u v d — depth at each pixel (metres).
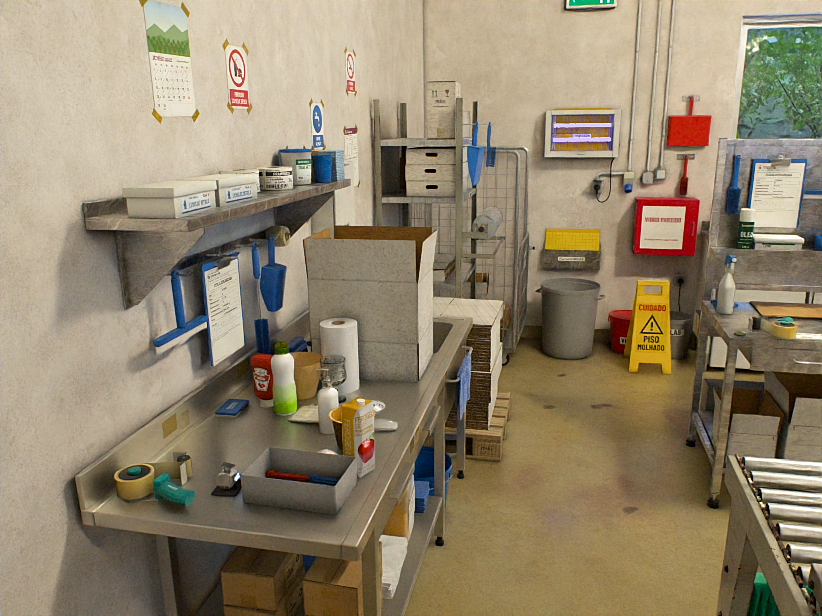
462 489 3.188
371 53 3.751
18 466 1.416
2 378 1.364
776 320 3.010
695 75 4.686
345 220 3.073
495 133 5.089
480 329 3.323
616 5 4.680
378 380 2.370
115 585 1.753
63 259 1.517
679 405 4.098
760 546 1.605
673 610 2.373
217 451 1.867
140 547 1.854
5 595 1.395
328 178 2.463
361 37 3.561
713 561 2.635
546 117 4.874
